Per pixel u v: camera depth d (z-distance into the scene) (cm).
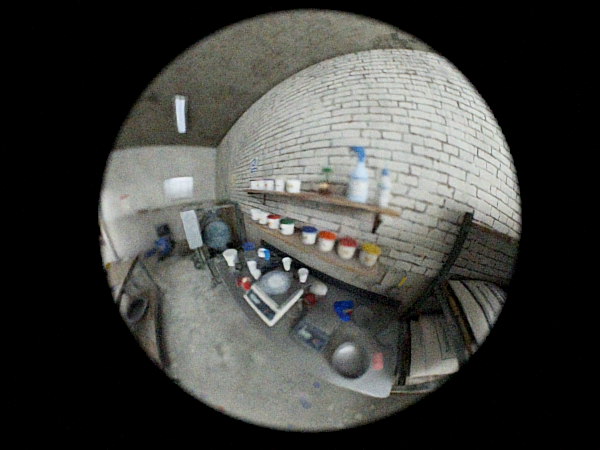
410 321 35.7
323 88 44.6
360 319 46.3
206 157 204.2
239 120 118.6
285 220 74.1
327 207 68.9
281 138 76.9
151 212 91.4
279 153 81.6
